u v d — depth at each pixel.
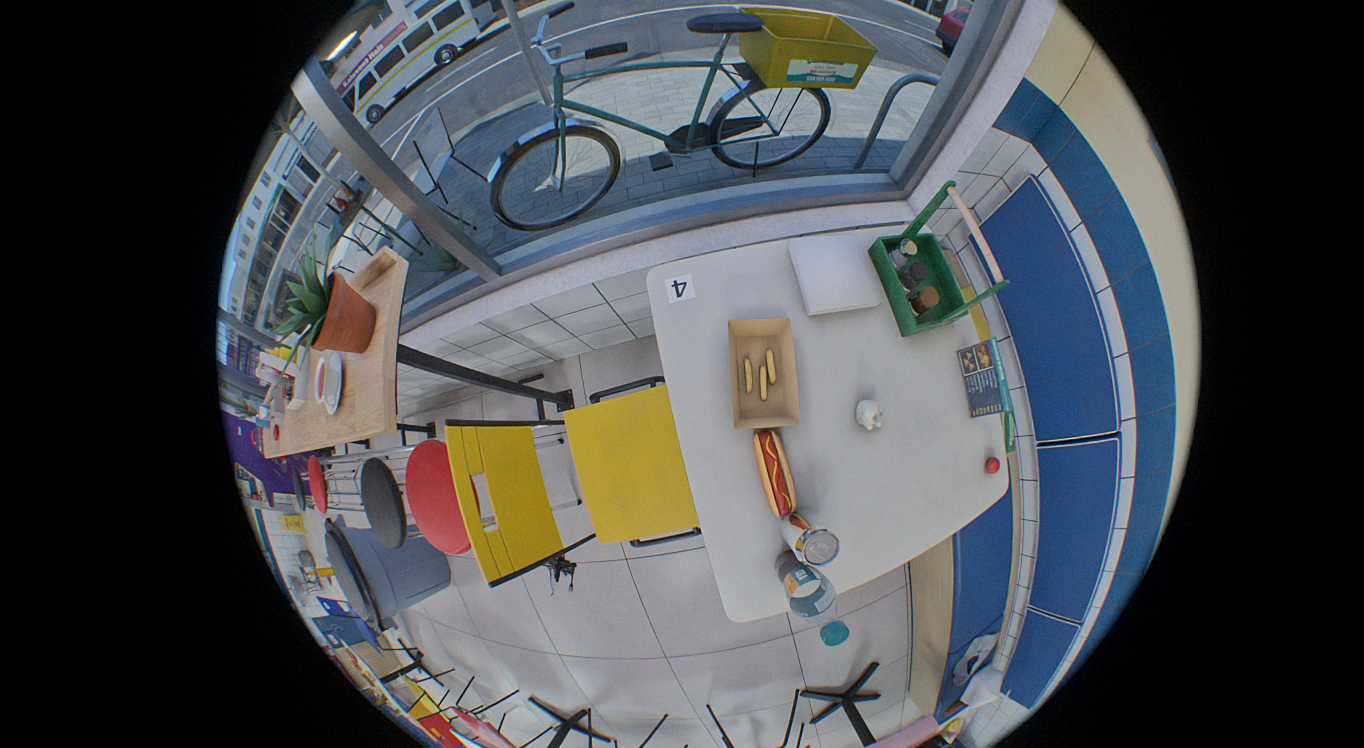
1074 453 0.429
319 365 0.274
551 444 1.107
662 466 0.760
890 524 0.441
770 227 0.829
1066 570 0.287
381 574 0.492
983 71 0.301
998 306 0.816
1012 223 0.608
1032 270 0.580
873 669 0.789
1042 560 0.444
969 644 0.474
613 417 0.795
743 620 0.402
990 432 0.473
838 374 0.520
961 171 0.597
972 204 0.776
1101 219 0.257
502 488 0.512
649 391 0.813
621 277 0.817
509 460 0.564
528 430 0.658
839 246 0.559
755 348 0.535
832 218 0.839
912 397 0.503
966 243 0.903
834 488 0.467
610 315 1.027
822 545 0.337
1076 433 0.432
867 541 0.435
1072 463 0.431
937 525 0.430
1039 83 0.195
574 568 1.048
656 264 0.804
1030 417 0.696
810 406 0.507
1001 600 0.520
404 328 0.753
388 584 0.496
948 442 0.475
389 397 0.334
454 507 0.517
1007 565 0.575
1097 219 0.273
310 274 0.193
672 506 0.731
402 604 0.519
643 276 0.846
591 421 0.792
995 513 0.655
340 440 0.288
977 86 0.356
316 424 0.290
